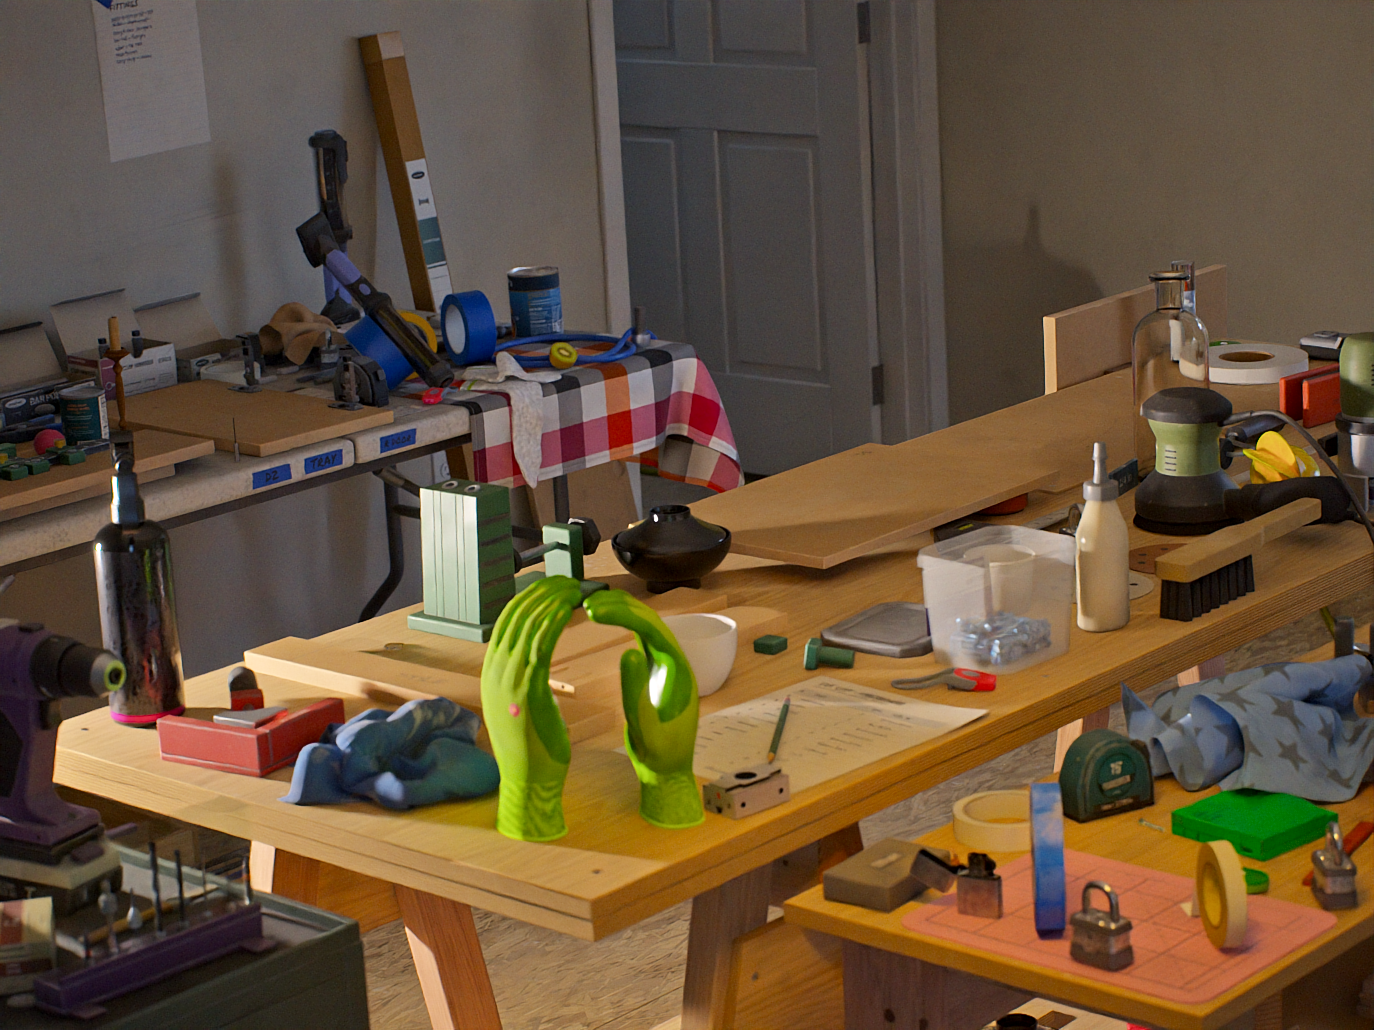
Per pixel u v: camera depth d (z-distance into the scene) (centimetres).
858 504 364.3
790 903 274.3
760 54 715.5
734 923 285.7
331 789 288.6
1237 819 281.9
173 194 547.5
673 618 315.6
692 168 734.5
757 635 327.9
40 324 518.7
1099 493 322.2
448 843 275.5
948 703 305.2
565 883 264.9
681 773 275.1
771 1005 289.2
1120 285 679.7
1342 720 312.0
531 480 504.6
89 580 544.9
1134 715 301.0
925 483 371.9
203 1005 258.1
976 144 696.7
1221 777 296.8
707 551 342.5
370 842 278.3
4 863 280.0
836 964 295.6
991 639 316.5
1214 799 287.2
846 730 298.8
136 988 260.7
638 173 745.8
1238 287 660.1
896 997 278.1
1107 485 322.3
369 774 286.5
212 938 265.7
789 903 274.3
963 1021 293.4
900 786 290.3
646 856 270.0
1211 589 330.1
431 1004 347.0
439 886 273.7
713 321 740.9
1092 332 439.8
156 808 298.6
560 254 619.4
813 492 370.6
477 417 497.9
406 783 282.3
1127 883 273.8
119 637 308.7
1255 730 290.6
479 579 332.5
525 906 266.8
